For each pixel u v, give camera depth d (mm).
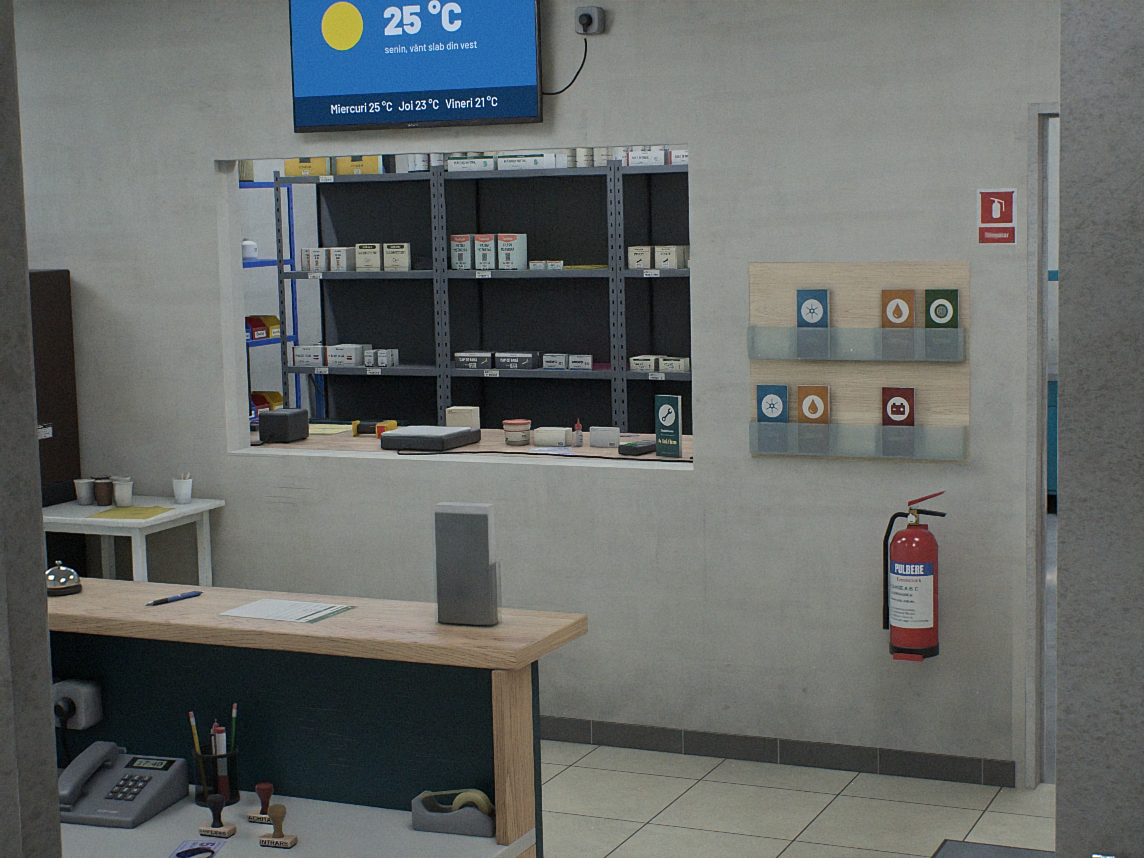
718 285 6144
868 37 5852
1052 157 11190
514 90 6276
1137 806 2185
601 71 6222
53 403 7054
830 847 5444
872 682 6090
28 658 1016
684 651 6343
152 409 7106
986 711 5950
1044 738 5973
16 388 1002
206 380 6993
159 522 6640
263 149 6778
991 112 5728
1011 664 5900
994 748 5953
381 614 3509
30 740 1020
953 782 6010
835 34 5893
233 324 7006
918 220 5856
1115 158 2109
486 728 3357
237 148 6822
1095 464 2155
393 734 3437
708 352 6185
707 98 6085
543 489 6485
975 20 5715
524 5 6226
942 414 5890
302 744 3520
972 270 5807
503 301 9416
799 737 6213
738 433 6176
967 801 5821
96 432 7224
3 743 982
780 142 6005
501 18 6264
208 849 3226
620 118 6214
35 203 7215
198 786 3494
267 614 3527
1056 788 2213
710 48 6062
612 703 6474
